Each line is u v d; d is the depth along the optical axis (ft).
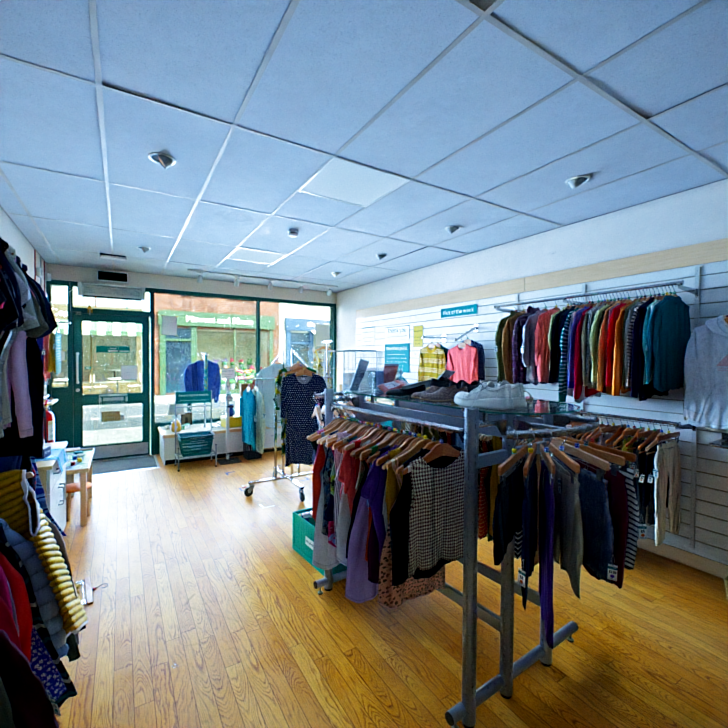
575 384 9.786
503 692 5.771
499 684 5.707
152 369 19.801
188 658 6.500
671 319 8.835
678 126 6.942
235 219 11.779
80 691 5.849
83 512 11.483
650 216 10.228
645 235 10.327
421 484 5.521
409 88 5.995
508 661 5.740
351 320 23.510
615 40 5.082
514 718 5.453
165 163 8.107
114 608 7.775
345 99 6.267
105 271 18.544
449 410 8.076
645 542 10.287
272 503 13.393
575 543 4.406
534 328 11.247
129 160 8.267
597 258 11.369
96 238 13.785
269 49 5.250
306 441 13.463
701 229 9.331
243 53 5.341
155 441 19.981
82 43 5.177
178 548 10.218
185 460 18.542
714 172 8.656
